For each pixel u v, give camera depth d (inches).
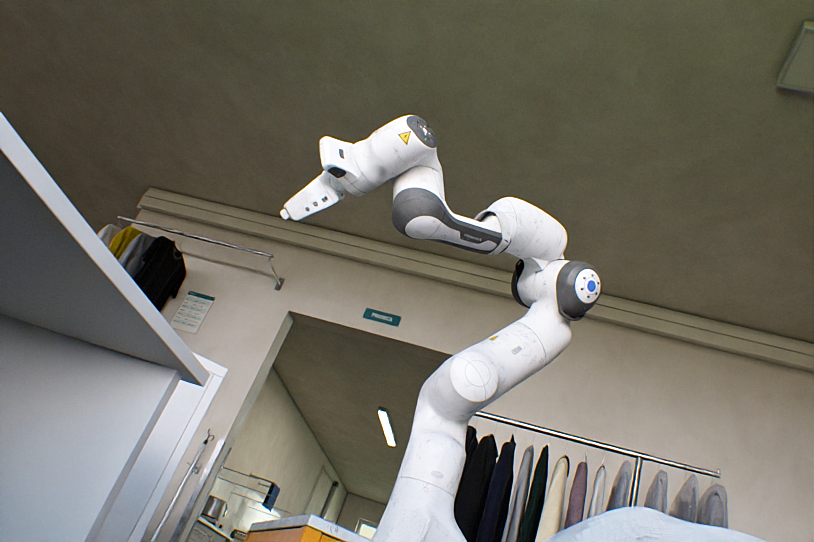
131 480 61.02
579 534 19.45
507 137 132.57
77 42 152.25
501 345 49.73
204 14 131.73
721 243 138.09
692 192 128.78
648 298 162.98
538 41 111.55
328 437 380.93
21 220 29.87
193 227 192.65
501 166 140.27
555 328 51.82
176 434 64.14
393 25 118.69
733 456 145.62
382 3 115.50
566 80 116.35
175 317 175.79
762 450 145.83
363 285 177.31
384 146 44.13
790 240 130.71
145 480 61.53
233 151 168.78
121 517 59.56
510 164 138.85
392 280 177.54
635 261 152.48
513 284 55.97
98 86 164.30
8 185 27.11
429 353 168.05
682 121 115.56
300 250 185.31
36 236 30.92
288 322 176.59
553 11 105.94
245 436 294.08
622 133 122.20
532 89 120.45
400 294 174.89
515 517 108.00
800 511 138.10
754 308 152.54
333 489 450.01
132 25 141.31
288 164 165.54
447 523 43.04
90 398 41.80
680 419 151.12
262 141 161.05
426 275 175.76
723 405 152.19
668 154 122.80
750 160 117.67
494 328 167.29
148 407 41.18
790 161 114.86
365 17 119.26
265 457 322.61
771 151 114.49
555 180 138.49
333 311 173.46
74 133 187.41
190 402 65.76
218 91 150.59
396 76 128.69
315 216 182.11
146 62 150.30
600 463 146.92
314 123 148.79
